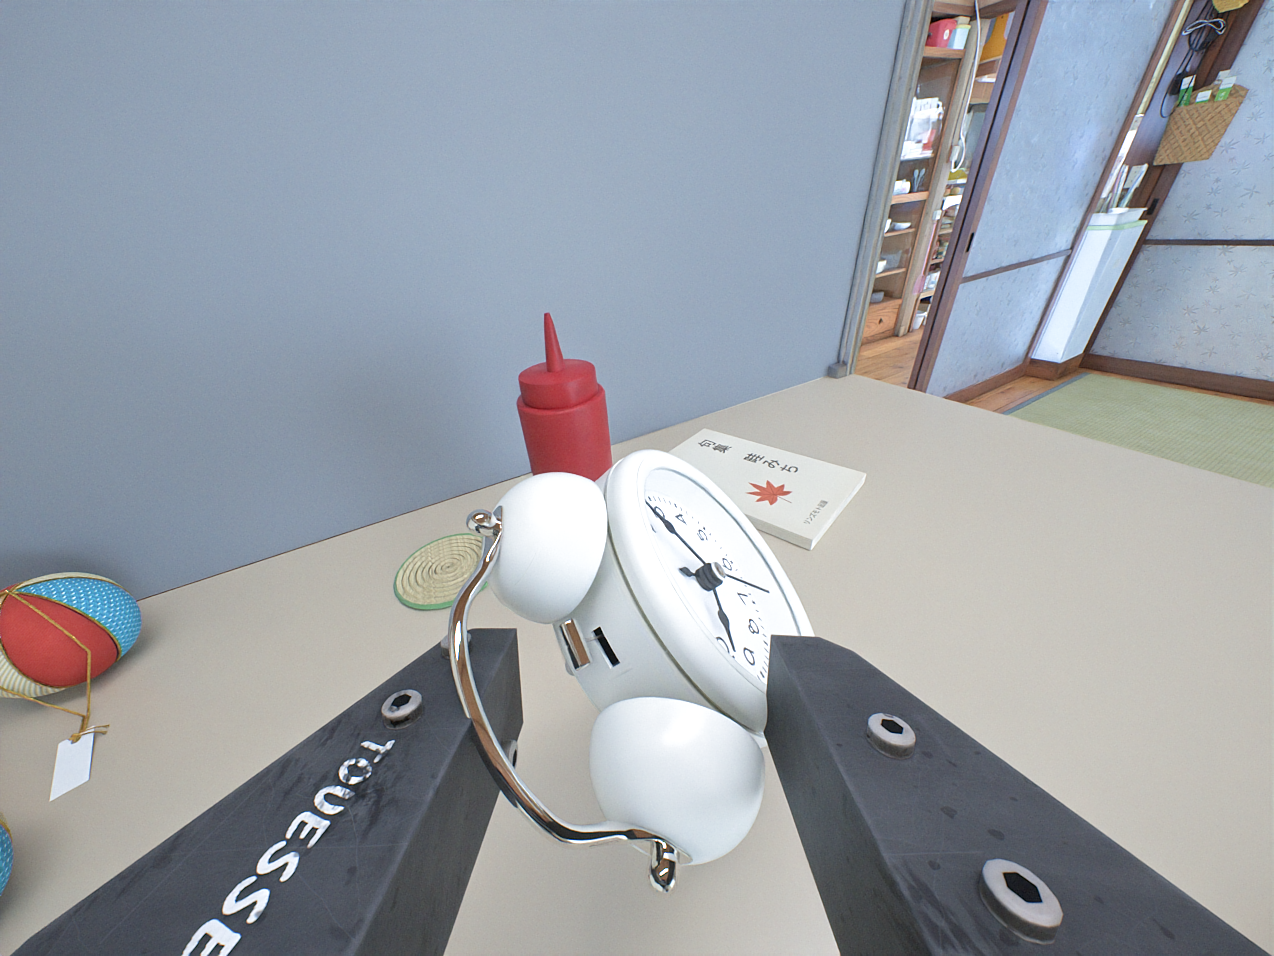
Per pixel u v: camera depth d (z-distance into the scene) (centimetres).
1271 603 28.1
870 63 48.4
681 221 46.2
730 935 17.7
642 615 9.5
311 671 30.3
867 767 6.1
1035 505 38.2
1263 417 199.9
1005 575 32.0
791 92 45.6
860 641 28.5
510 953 17.8
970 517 37.7
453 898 6.4
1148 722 22.9
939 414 54.3
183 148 28.3
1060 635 27.5
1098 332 255.0
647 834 7.7
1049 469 42.5
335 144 31.5
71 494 33.2
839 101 48.7
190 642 33.6
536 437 25.6
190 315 31.9
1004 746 22.6
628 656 9.8
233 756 25.8
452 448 45.5
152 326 31.2
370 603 35.4
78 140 26.3
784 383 64.8
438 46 31.7
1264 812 19.4
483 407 45.1
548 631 31.4
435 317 39.4
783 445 51.2
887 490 42.0
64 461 32.2
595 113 38.2
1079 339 247.2
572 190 40.0
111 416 32.3
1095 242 222.3
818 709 7.2
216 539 39.1
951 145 285.7
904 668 26.6
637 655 9.6
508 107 35.2
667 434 56.4
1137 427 202.4
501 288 40.9
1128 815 19.8
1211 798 20.0
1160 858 18.5
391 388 40.3
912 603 30.6
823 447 50.0
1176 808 19.8
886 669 26.7
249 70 28.1
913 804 5.6
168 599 38.0
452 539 40.9
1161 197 220.2
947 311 193.0
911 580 32.4
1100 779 21.0
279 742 26.2
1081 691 24.5
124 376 31.7
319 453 39.9
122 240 28.8
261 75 28.5
